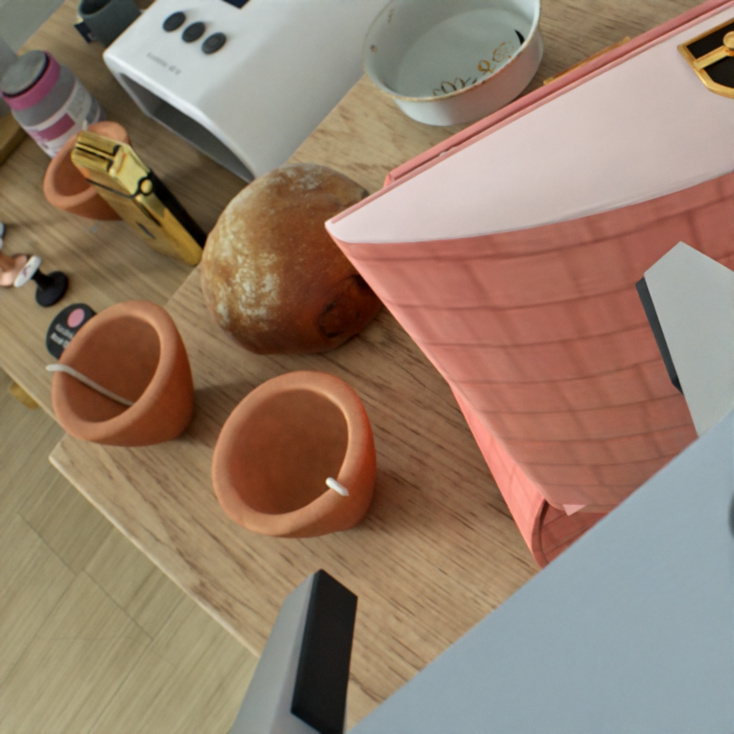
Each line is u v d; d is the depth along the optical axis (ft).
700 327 0.412
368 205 0.695
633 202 0.668
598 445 0.992
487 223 0.675
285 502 1.556
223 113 2.185
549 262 0.708
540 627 0.182
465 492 1.598
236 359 1.787
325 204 1.686
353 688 1.480
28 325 2.370
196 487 1.681
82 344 1.629
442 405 1.674
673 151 0.679
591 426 0.952
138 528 1.663
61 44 2.890
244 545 1.616
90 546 4.985
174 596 4.779
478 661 0.188
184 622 4.707
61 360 1.615
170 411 1.601
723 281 0.429
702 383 0.376
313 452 1.601
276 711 0.434
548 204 0.675
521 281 0.726
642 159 0.680
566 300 0.754
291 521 1.407
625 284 0.747
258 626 1.548
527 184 0.684
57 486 5.191
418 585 1.540
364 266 0.713
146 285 2.351
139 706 4.541
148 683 4.589
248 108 2.207
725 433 0.186
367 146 1.964
